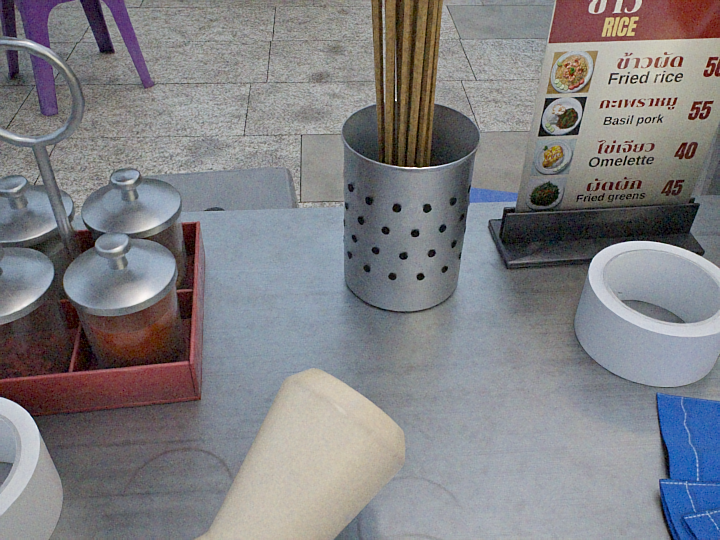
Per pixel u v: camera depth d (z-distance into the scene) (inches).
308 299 21.49
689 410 18.30
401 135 18.85
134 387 17.80
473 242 23.75
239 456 17.17
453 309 21.23
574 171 21.96
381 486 13.55
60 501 15.99
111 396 17.89
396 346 20.04
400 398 18.60
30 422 15.49
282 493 12.70
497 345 20.12
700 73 20.22
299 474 12.73
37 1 67.45
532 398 18.66
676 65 19.98
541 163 21.63
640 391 18.89
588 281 19.49
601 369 19.47
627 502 16.35
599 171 22.06
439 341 20.21
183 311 20.34
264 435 13.40
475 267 22.75
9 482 14.35
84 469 16.83
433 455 17.26
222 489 16.47
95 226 18.71
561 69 19.67
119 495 16.31
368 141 20.93
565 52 19.36
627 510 16.19
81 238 21.77
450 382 19.04
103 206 19.14
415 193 18.33
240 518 12.78
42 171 16.78
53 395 17.58
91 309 16.41
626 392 18.86
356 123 20.10
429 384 18.98
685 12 18.98
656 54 19.69
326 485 12.75
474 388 18.90
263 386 18.85
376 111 20.48
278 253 23.17
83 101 15.89
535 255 22.88
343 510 13.02
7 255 17.51
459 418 18.13
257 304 21.29
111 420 17.94
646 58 19.74
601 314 18.88
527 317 21.01
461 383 19.02
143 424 17.86
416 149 20.19
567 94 20.20
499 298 21.63
